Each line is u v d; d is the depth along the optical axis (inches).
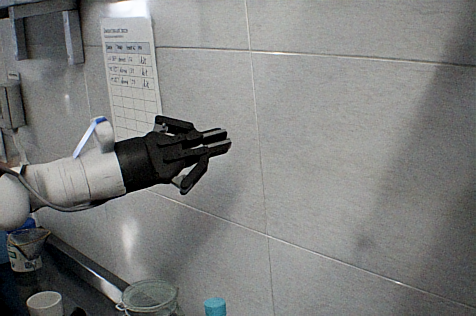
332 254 36.73
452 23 26.69
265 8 35.96
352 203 34.46
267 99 37.84
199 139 37.02
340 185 34.85
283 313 41.94
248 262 43.64
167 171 35.46
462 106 27.42
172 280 53.12
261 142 39.29
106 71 52.68
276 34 35.82
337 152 34.41
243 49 38.40
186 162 36.89
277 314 42.51
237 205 42.94
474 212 28.24
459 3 26.11
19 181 33.47
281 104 36.98
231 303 46.73
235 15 38.15
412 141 30.20
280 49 35.89
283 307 41.77
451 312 30.62
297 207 38.16
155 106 47.74
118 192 34.76
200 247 48.12
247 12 37.33
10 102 70.62
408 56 29.11
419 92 29.13
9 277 67.72
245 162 41.07
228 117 41.28
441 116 28.48
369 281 34.84
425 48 28.22
